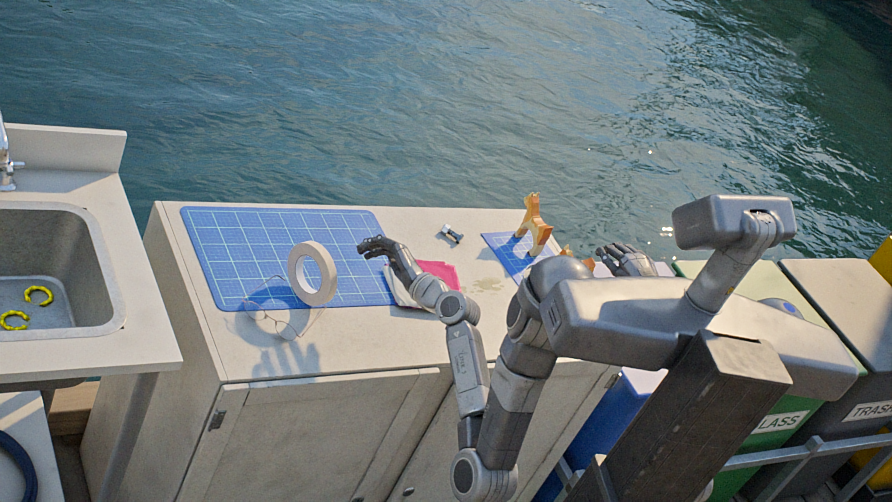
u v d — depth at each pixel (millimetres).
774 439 3130
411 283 1983
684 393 1606
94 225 1952
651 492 1710
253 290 2064
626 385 2562
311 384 1994
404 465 2386
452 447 2397
